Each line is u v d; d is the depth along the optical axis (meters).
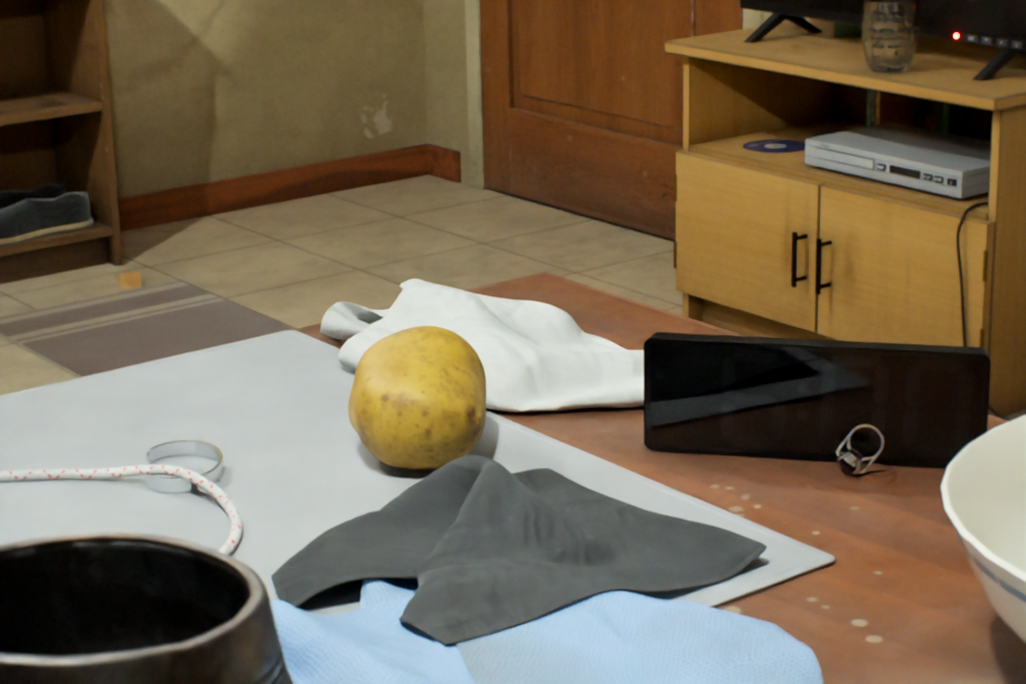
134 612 0.642
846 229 3.530
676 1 4.389
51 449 1.153
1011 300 3.357
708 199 3.798
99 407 1.220
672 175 4.503
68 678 0.530
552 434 1.165
